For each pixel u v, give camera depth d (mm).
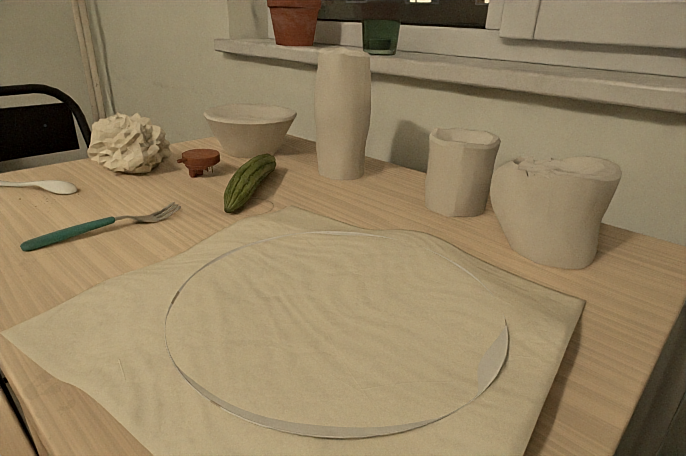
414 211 598
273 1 943
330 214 579
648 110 595
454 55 883
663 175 604
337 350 317
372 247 450
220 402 267
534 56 784
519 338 332
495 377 292
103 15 1593
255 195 630
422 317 355
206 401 269
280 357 305
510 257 491
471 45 853
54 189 601
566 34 721
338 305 367
